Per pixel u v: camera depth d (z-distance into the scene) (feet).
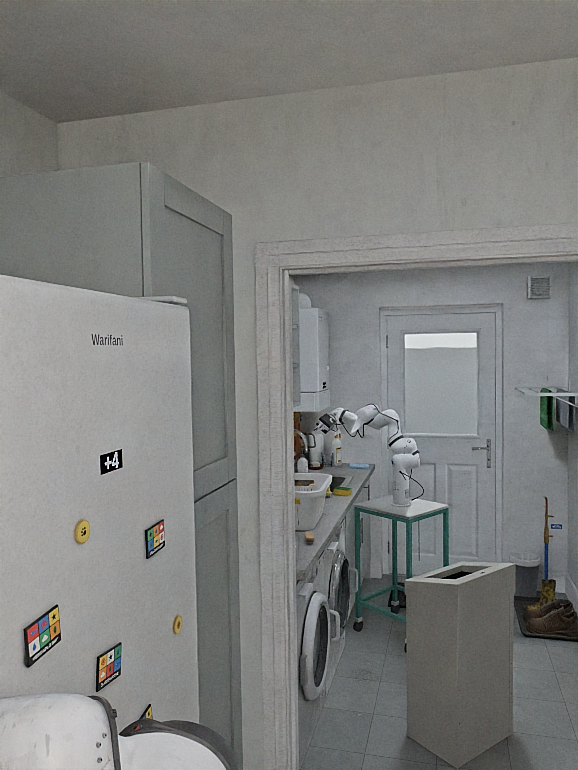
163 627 3.409
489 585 8.562
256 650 5.880
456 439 15.175
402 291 15.020
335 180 5.477
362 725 9.353
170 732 1.743
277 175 5.611
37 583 2.366
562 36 4.599
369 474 14.249
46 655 2.415
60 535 2.509
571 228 4.956
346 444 15.552
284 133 5.576
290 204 5.592
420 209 5.300
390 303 15.108
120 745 1.642
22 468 2.287
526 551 14.557
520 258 5.198
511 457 14.548
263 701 5.833
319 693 8.758
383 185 5.371
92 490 2.737
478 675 8.513
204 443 5.040
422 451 15.401
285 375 5.754
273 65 5.010
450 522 15.319
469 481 15.147
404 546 15.627
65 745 1.482
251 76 5.202
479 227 5.183
